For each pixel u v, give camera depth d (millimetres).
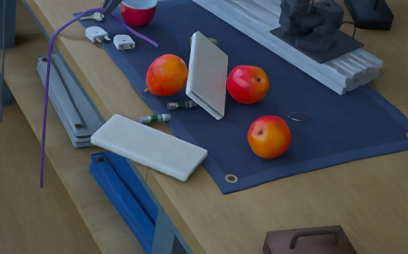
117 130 1569
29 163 2472
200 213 1448
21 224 2277
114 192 2061
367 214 1508
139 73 1744
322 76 1806
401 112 1768
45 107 1908
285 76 1816
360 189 1559
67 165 2184
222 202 1477
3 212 2302
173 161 1520
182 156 1533
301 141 1644
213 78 1695
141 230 1979
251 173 1547
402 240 1468
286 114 1708
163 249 1679
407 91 1842
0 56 2520
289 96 1758
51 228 2281
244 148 1602
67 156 2212
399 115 1760
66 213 2334
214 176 1525
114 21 1891
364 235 1464
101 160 2136
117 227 2036
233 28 1940
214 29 1925
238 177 1533
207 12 1981
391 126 1728
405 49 1982
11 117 2625
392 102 1800
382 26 2032
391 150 1663
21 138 2554
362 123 1722
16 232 2252
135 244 2001
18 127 2592
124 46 1804
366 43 1978
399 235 1476
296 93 1771
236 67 1695
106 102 1655
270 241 1370
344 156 1626
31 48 2576
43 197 2370
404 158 1652
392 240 1464
